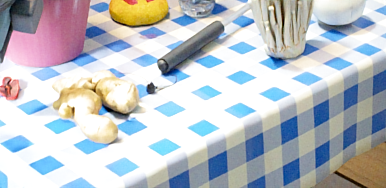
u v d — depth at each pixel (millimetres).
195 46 1069
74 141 929
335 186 2143
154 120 961
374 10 1183
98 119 914
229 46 1103
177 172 913
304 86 1018
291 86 1019
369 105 1094
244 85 1022
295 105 1003
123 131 944
